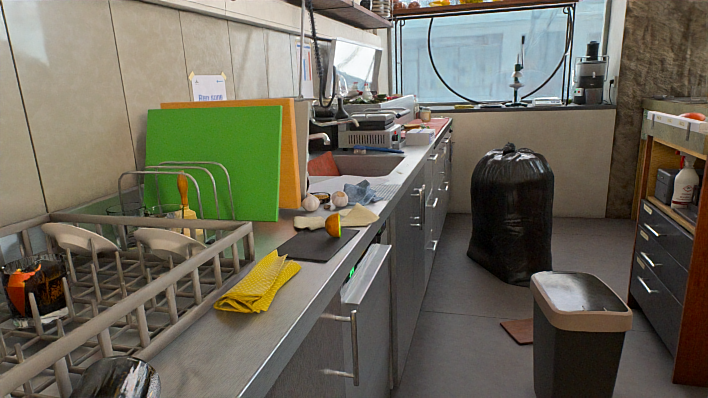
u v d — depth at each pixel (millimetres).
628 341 2146
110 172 1224
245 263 899
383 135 2306
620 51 3636
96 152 1178
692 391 1798
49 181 1052
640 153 3720
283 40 2246
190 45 1541
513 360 2042
